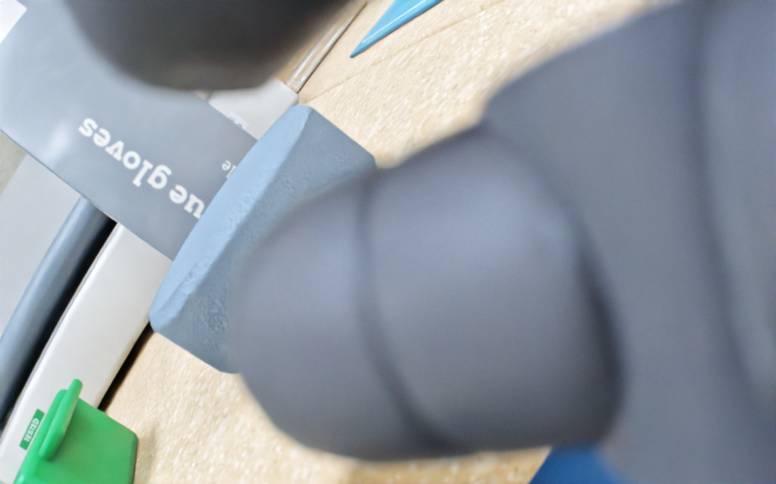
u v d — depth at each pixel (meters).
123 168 0.227
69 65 0.214
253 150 0.179
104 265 0.348
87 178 0.221
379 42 0.324
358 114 0.237
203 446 0.143
